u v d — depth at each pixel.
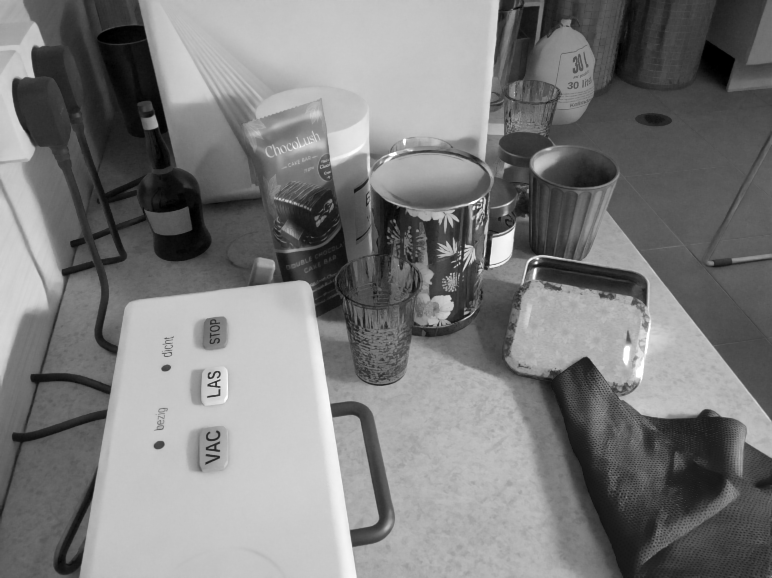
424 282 0.597
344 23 0.693
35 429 0.560
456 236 0.571
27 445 0.548
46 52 0.554
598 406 0.556
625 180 2.612
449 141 0.799
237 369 0.497
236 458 0.438
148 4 0.651
